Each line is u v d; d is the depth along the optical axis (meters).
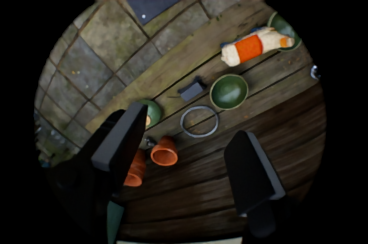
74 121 1.591
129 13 0.909
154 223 0.477
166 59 0.397
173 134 0.578
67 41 1.016
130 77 1.221
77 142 1.836
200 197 0.456
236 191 0.057
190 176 0.556
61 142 1.871
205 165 0.546
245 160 0.057
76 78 1.240
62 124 1.639
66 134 1.753
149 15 0.903
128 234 0.508
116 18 0.925
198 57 0.388
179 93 0.461
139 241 0.455
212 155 0.557
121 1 0.848
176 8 0.879
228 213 0.356
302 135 0.377
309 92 0.452
